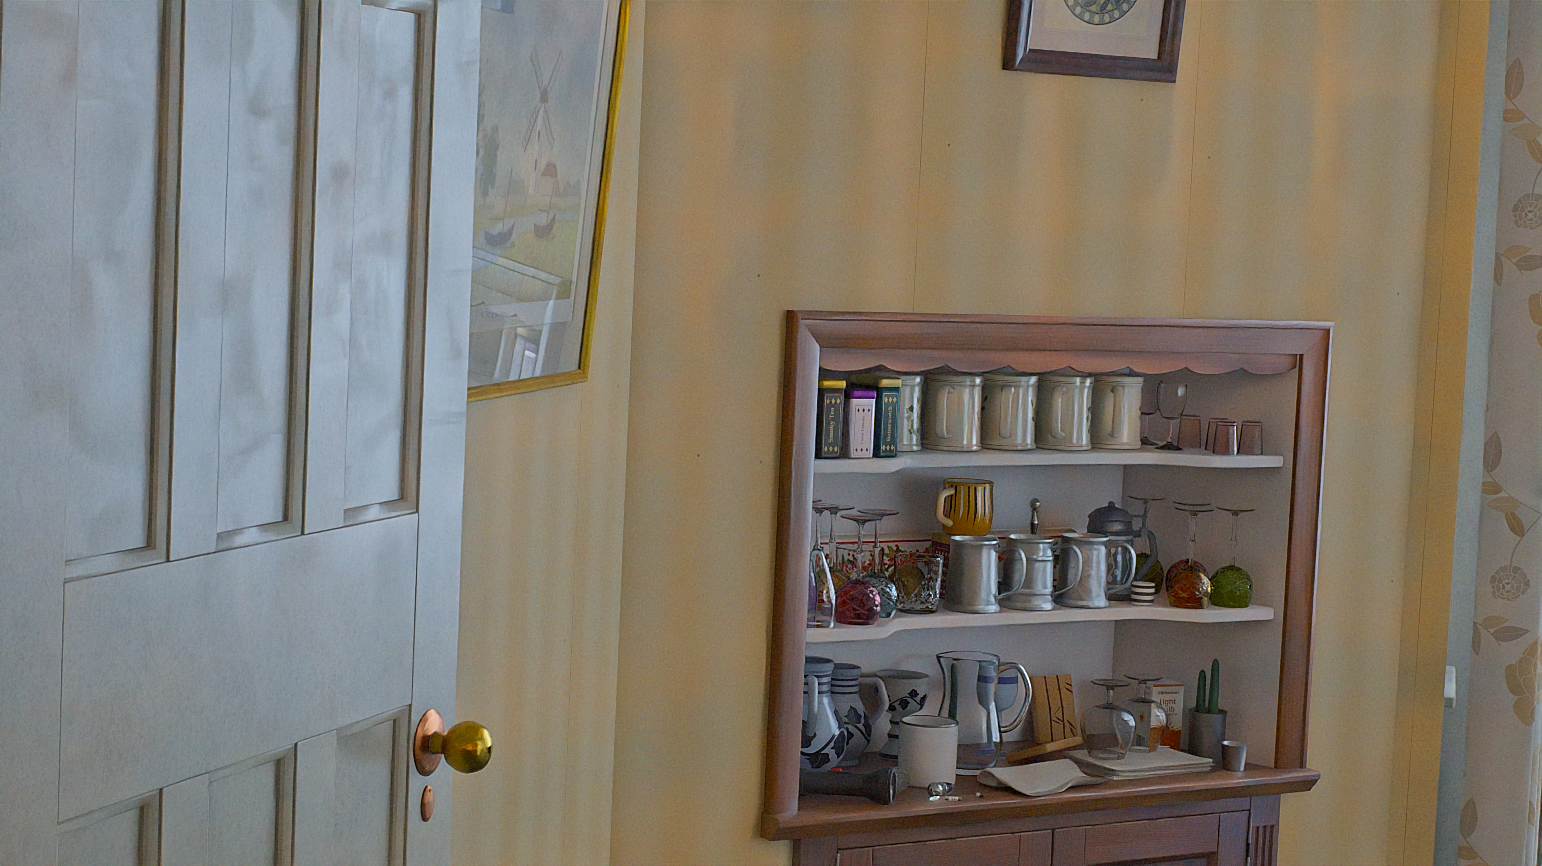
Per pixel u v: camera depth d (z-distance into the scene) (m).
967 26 4.333
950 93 4.328
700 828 4.220
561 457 3.791
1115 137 4.501
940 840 4.426
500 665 3.597
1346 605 4.856
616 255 3.981
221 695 2.453
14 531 2.143
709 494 4.173
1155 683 4.892
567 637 3.870
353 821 2.732
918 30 4.287
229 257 2.438
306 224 2.544
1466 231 4.855
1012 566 4.632
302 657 2.586
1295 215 4.712
